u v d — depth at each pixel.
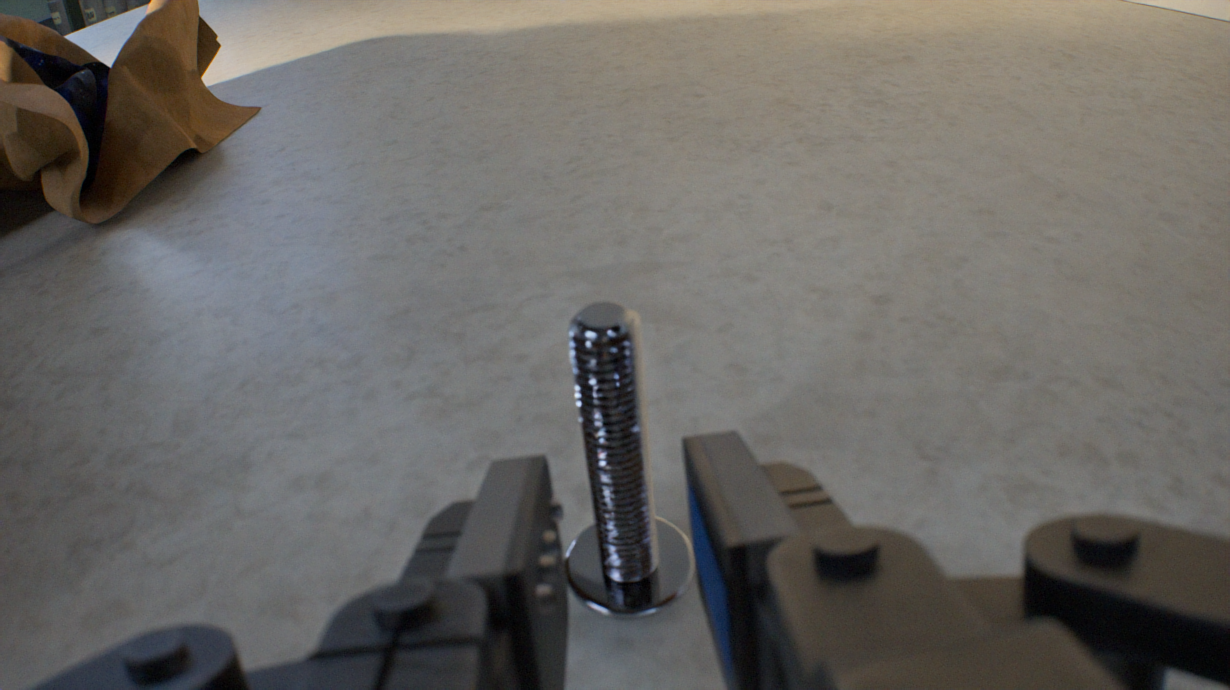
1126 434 0.156
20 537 0.153
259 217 0.279
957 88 0.339
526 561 0.069
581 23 0.477
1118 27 0.436
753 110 0.326
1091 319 0.191
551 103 0.351
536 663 0.066
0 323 0.235
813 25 0.440
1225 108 0.318
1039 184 0.256
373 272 0.237
